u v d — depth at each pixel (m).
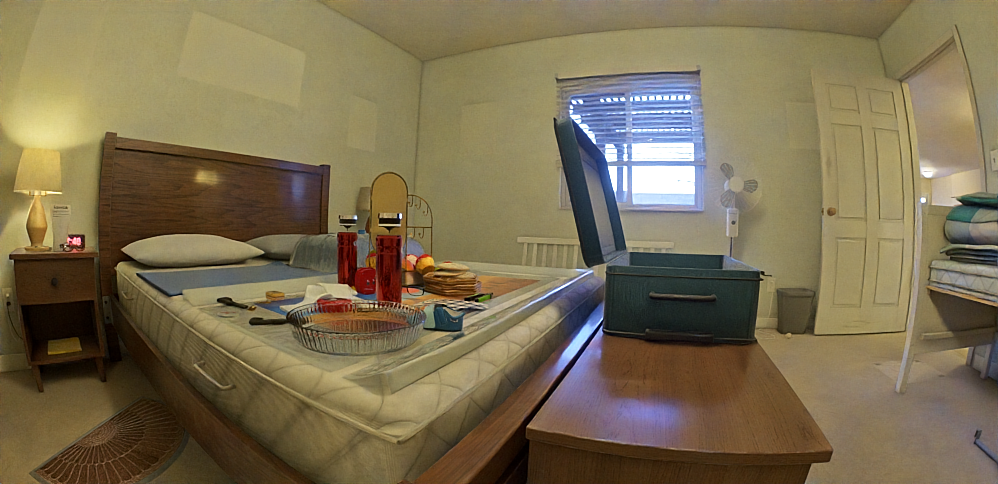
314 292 0.980
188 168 1.646
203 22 1.616
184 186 1.630
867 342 1.778
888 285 1.871
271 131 2.244
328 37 2.606
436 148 3.715
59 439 0.476
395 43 3.338
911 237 1.782
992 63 0.655
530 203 3.313
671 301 0.898
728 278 0.838
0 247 0.590
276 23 2.134
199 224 1.733
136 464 0.607
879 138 1.898
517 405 0.615
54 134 0.874
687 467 0.420
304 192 2.480
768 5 2.125
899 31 1.591
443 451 0.485
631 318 0.940
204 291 0.911
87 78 1.002
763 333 2.357
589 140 1.286
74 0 0.775
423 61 3.805
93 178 1.132
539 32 3.140
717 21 2.545
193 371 0.671
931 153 4.299
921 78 2.178
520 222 3.350
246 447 0.492
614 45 2.998
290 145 2.407
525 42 3.335
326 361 0.550
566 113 3.240
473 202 3.540
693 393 0.576
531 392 0.671
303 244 1.705
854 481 0.640
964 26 0.813
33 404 0.512
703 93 2.705
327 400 0.459
